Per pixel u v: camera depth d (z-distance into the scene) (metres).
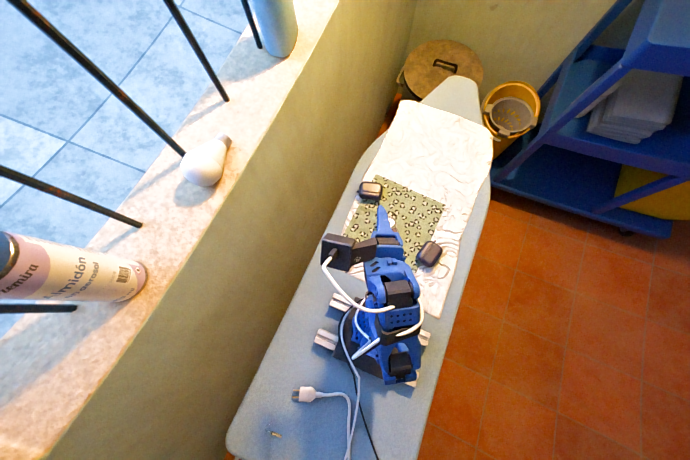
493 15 1.351
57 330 0.435
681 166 1.127
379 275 0.364
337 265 0.370
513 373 1.428
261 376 0.616
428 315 0.654
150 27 2.040
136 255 0.466
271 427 0.590
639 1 1.190
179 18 0.417
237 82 0.569
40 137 1.784
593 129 1.194
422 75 1.377
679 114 1.235
